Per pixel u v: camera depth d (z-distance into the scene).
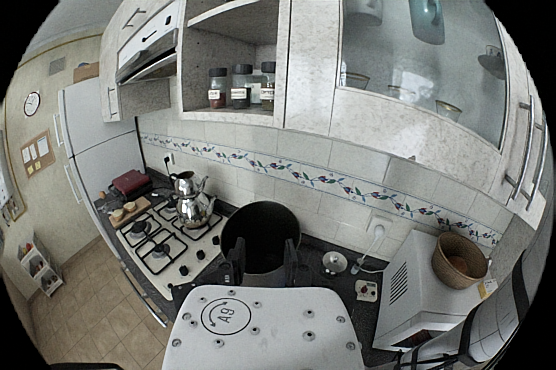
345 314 0.076
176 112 0.844
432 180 0.413
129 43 0.361
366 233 0.625
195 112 0.334
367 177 0.536
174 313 0.449
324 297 0.090
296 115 0.242
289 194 0.726
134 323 0.896
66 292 0.726
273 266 0.573
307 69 0.202
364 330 0.419
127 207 0.834
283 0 0.154
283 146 0.641
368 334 0.403
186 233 0.784
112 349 0.575
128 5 0.251
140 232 0.719
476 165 0.125
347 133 0.219
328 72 0.191
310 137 0.575
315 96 0.216
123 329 0.799
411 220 0.505
